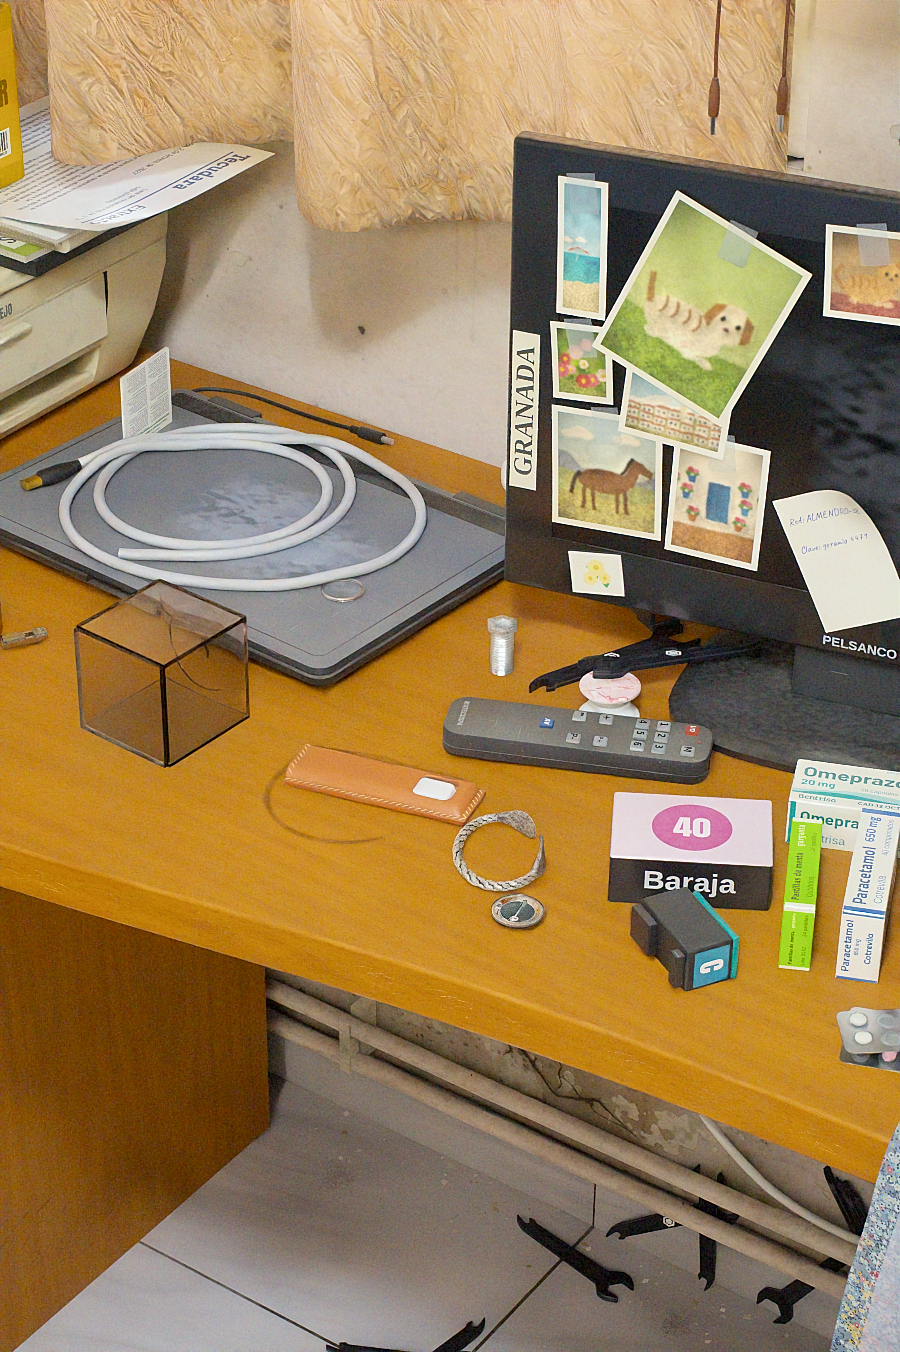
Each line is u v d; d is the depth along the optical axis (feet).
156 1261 8.206
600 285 5.788
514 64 6.321
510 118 6.395
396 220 6.504
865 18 6.133
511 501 6.136
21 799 5.835
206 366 7.756
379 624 6.270
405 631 6.308
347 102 6.330
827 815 5.670
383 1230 8.322
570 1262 8.194
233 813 5.799
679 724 5.979
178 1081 8.174
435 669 6.271
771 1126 5.115
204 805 5.822
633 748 5.891
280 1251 8.245
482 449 7.308
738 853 5.504
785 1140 5.112
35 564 6.645
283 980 8.723
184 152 7.155
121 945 7.710
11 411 7.134
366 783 5.840
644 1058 5.204
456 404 7.293
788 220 5.557
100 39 6.634
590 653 6.332
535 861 5.593
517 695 6.184
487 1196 8.448
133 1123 8.045
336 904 5.542
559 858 5.677
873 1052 5.141
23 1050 7.483
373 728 6.069
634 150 5.647
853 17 6.149
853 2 6.133
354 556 6.522
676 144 6.188
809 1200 7.814
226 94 6.856
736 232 5.600
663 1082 5.207
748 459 5.850
